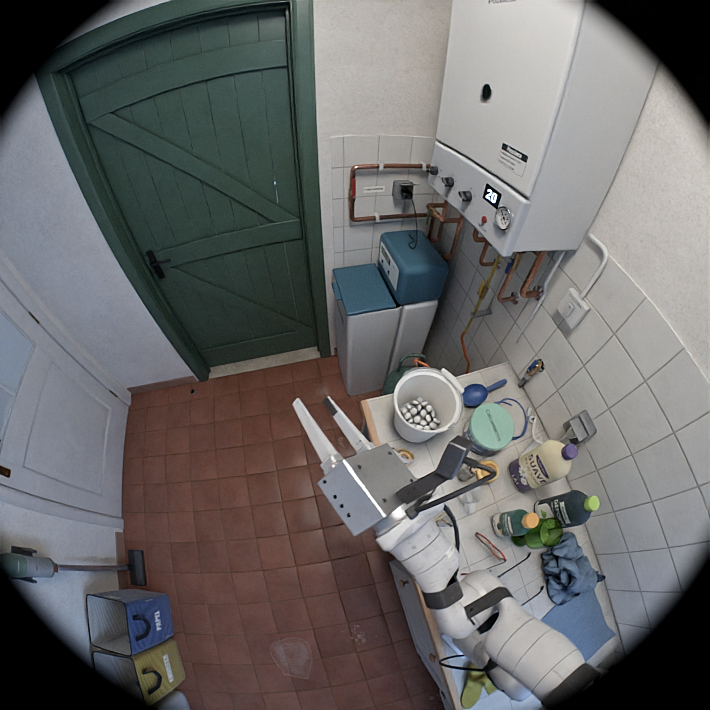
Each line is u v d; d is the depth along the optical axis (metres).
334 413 0.455
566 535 0.562
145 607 0.793
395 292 1.287
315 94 0.769
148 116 0.692
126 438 1.619
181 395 1.869
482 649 0.335
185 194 1.019
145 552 1.165
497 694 0.323
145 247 1.137
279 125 0.914
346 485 0.321
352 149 0.988
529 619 0.174
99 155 0.711
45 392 0.943
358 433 0.433
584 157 0.366
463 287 1.254
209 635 0.917
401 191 1.140
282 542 1.330
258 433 1.737
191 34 0.509
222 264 1.378
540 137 0.346
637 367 0.466
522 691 0.188
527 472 0.661
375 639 0.982
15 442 0.660
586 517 0.473
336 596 1.147
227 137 0.889
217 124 0.831
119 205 0.920
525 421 0.861
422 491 0.311
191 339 1.736
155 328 1.441
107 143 0.692
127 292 1.189
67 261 0.906
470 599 0.238
